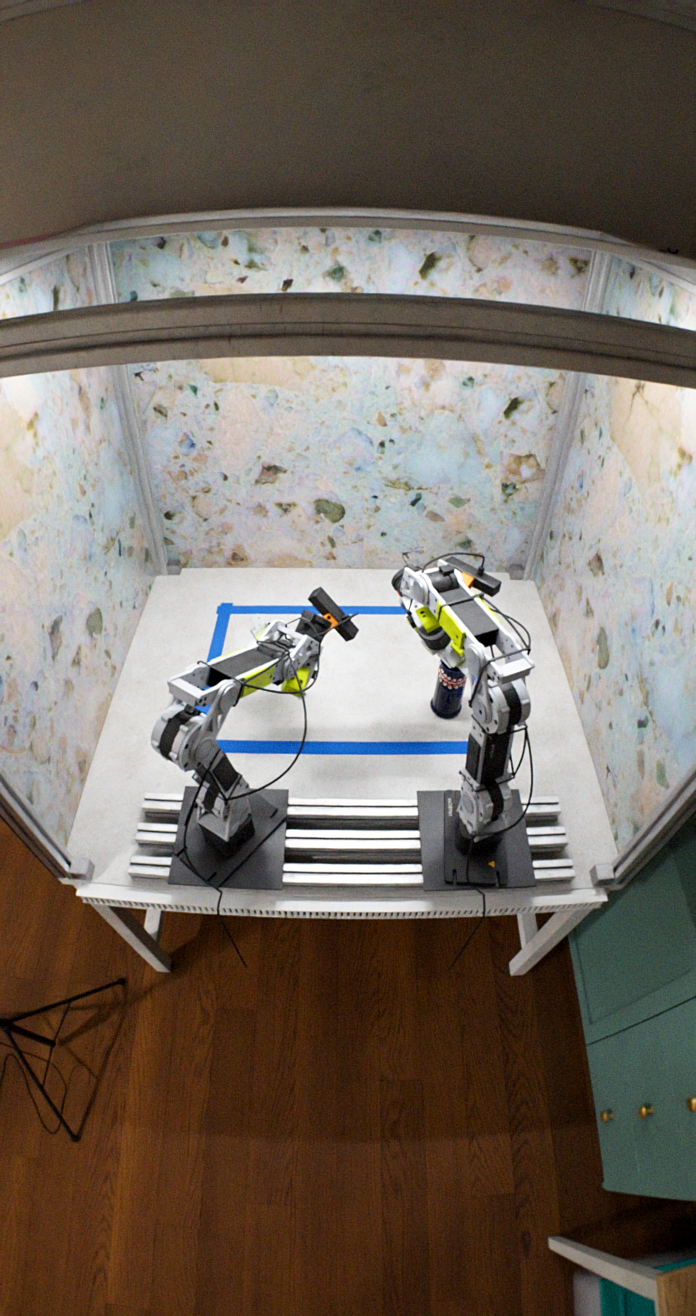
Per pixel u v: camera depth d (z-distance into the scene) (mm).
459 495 1636
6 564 931
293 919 1853
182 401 1424
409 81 1224
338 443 1522
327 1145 1360
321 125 1323
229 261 1170
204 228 721
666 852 1180
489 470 1574
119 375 1333
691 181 1354
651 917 1245
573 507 1466
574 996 1657
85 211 1464
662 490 1008
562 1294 1025
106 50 1107
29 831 947
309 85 1235
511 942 1796
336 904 1103
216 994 1665
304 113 1296
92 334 372
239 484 1612
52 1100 1384
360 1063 1531
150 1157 1303
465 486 1614
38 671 1060
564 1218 1184
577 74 1167
